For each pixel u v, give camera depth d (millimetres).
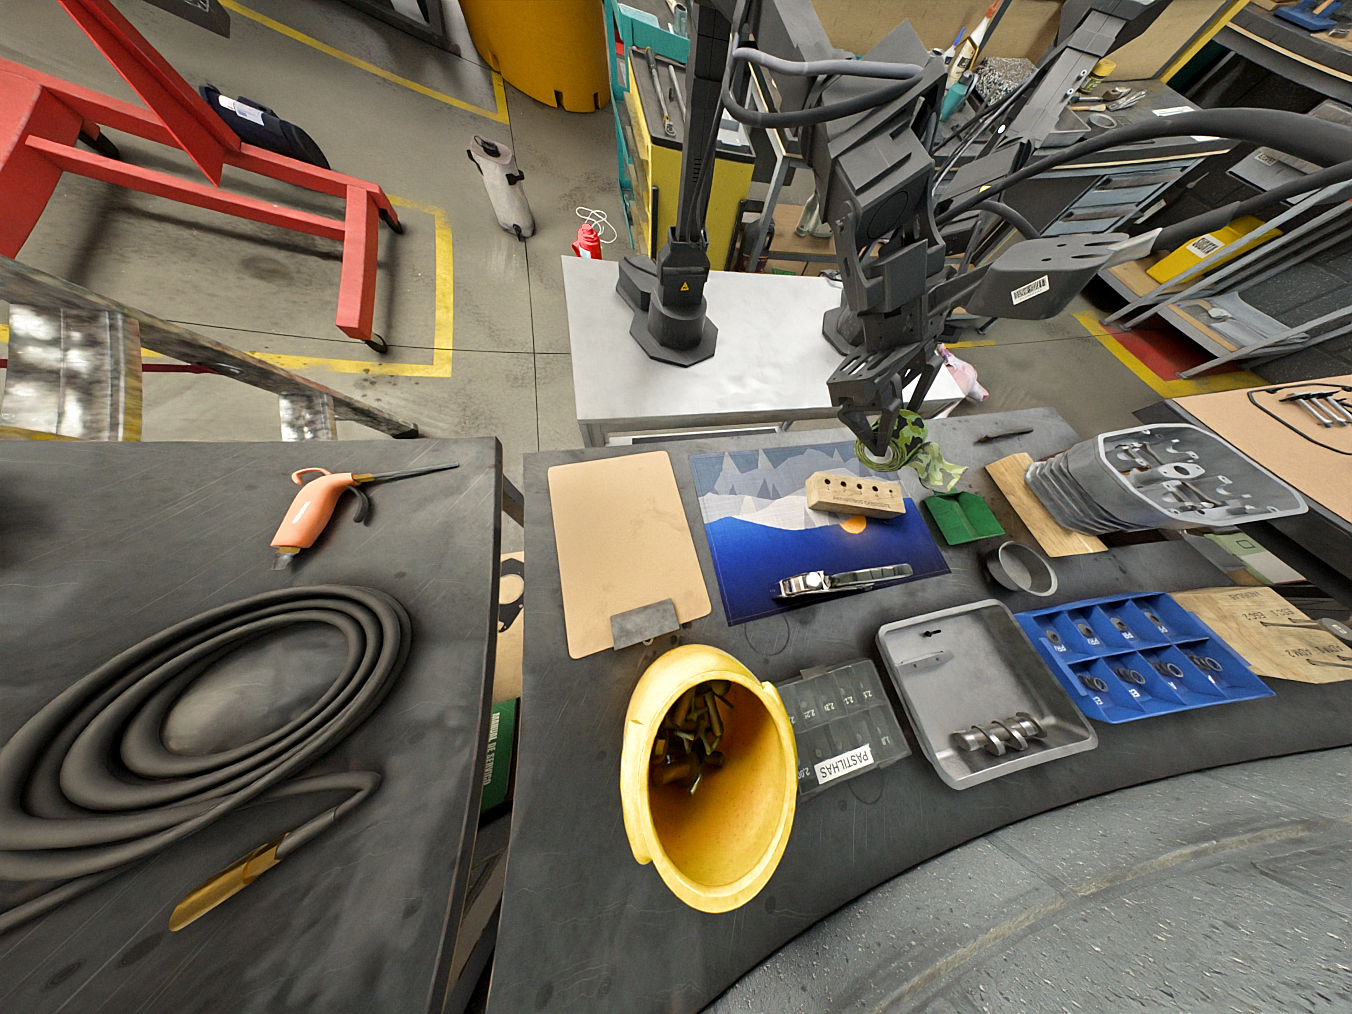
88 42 1869
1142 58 2041
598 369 651
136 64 1472
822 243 2470
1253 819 522
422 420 1470
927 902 424
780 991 378
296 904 370
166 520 466
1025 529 737
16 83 1523
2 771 363
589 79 2684
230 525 472
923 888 438
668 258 572
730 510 605
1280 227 2936
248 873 361
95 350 862
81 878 362
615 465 592
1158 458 654
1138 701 611
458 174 2160
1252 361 2953
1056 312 214
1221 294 3036
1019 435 867
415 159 2116
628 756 277
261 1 2258
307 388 1122
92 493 469
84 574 440
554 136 2559
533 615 469
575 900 379
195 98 1559
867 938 401
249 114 1739
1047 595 620
